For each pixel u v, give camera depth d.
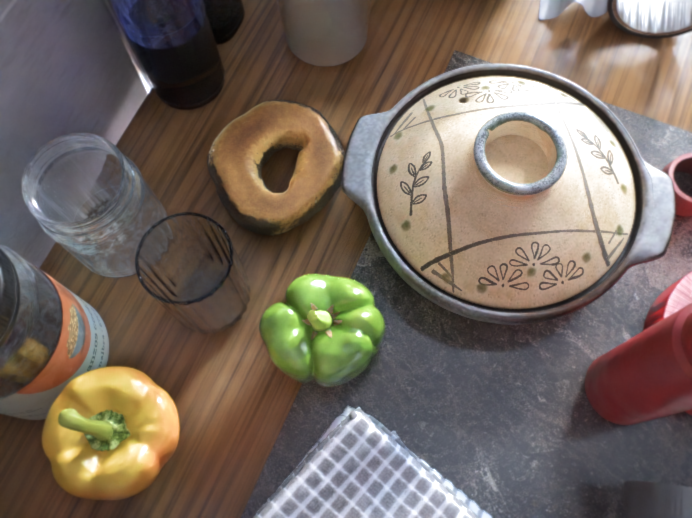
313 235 0.557
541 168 0.478
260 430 0.504
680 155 0.575
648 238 0.486
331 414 0.506
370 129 0.521
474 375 0.514
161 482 0.493
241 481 0.492
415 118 0.520
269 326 0.440
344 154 0.518
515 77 0.542
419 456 0.494
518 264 0.469
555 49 0.616
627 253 0.488
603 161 0.494
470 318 0.484
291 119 0.556
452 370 0.515
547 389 0.509
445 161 0.487
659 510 0.410
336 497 0.421
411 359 0.519
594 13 0.609
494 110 0.501
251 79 0.610
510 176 0.476
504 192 0.457
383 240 0.492
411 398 0.509
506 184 0.451
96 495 0.421
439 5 0.635
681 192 0.534
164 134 0.592
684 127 0.586
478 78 0.540
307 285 0.448
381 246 0.494
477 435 0.499
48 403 0.469
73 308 0.463
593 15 0.608
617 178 0.496
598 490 0.484
